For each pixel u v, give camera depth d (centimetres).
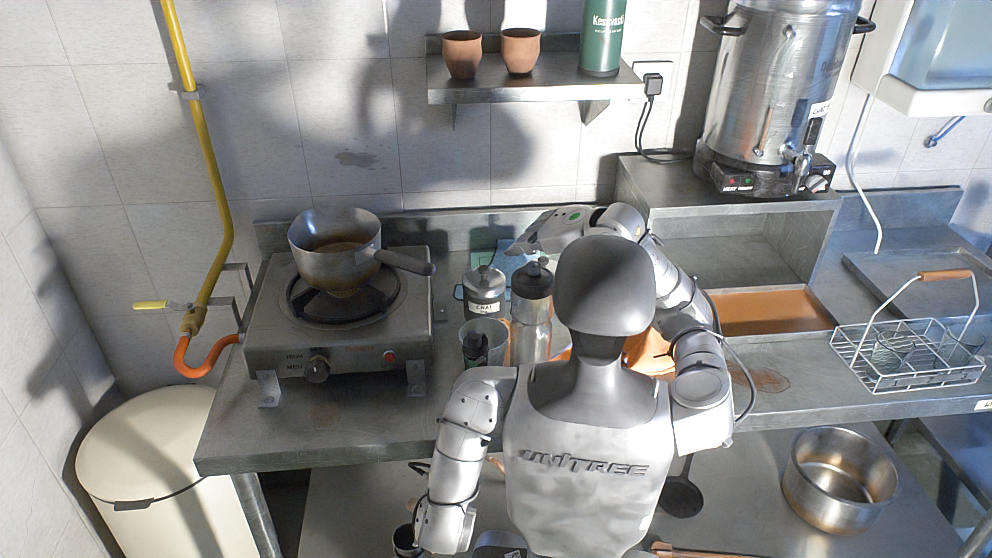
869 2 131.5
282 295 117.9
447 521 80.4
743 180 123.1
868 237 158.0
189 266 149.2
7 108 124.4
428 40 124.5
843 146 150.5
